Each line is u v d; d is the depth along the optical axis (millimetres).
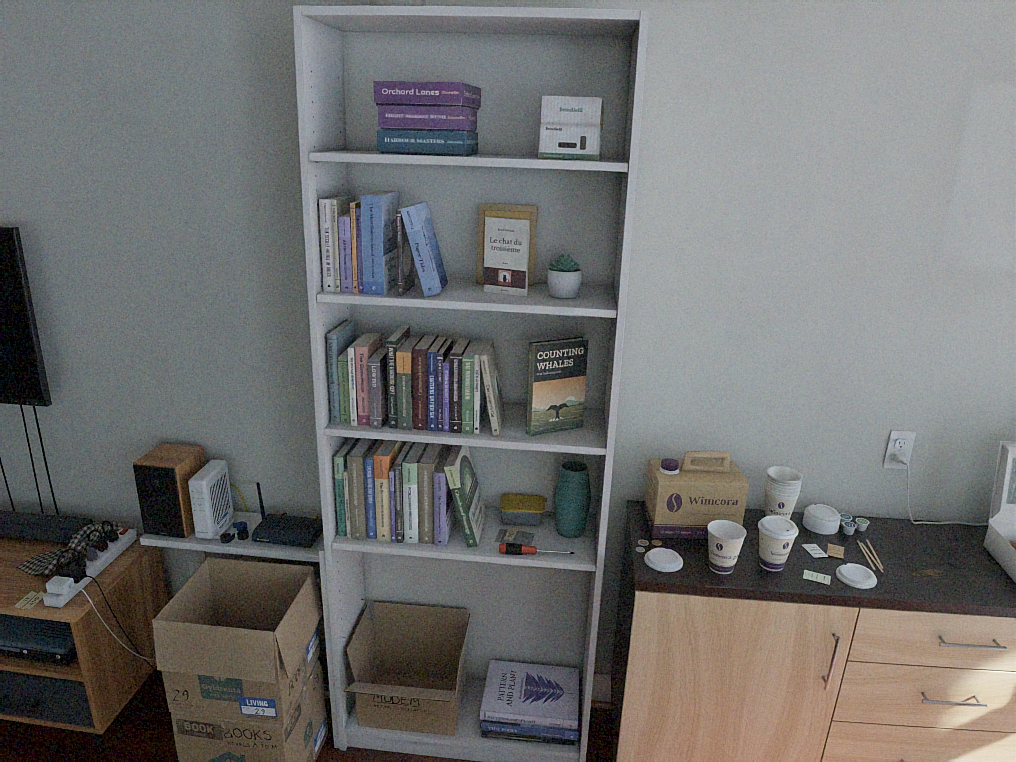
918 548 1873
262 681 1776
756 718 1809
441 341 1827
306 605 1945
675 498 1854
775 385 1967
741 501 1858
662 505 1861
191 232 1991
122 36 1834
